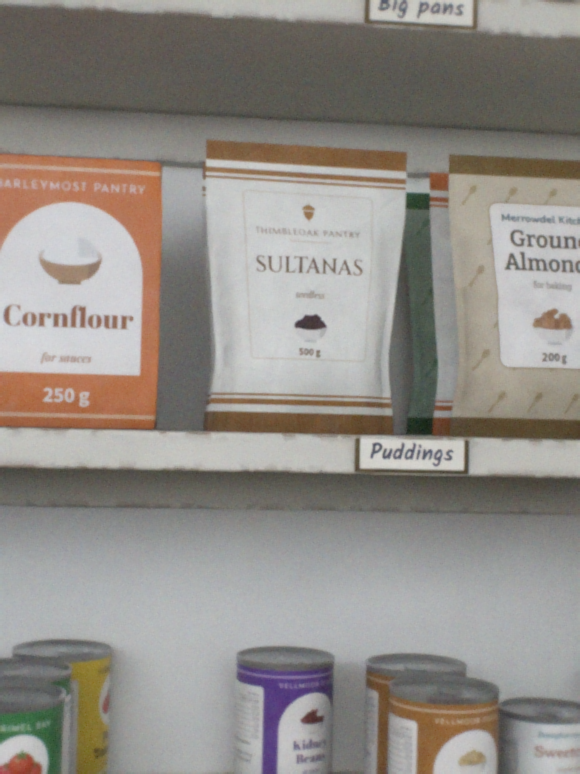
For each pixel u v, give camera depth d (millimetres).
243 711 944
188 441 772
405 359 1065
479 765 834
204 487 1022
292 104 992
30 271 787
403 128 1049
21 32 823
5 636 1020
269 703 930
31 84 951
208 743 1037
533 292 835
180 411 1041
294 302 812
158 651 1034
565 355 833
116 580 1032
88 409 790
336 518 1054
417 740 834
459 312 849
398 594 1059
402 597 1059
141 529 1035
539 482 1055
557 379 832
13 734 776
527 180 858
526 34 805
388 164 846
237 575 1043
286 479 1030
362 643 1054
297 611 1049
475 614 1066
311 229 825
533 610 1072
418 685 882
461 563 1066
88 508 1030
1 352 783
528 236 845
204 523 1041
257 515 1047
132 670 1031
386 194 846
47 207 789
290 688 929
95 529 1031
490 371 835
